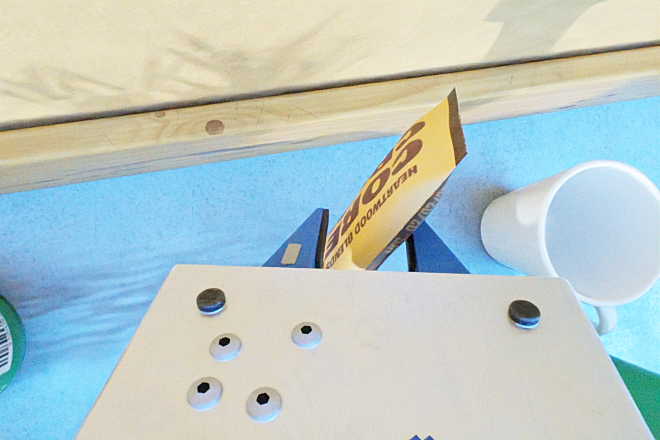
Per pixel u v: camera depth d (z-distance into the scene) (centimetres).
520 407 7.3
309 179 34.2
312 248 14.8
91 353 31.5
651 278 27.0
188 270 10.4
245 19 15.6
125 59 17.2
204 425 7.2
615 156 38.2
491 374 7.9
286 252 14.6
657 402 22.9
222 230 33.1
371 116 25.5
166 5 13.7
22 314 30.9
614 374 7.9
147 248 32.3
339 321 9.0
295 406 7.4
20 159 22.1
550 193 26.1
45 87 18.6
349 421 7.2
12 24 13.3
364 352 8.3
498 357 8.2
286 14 15.7
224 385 7.8
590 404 7.4
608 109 38.3
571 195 32.8
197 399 7.4
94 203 31.9
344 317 9.1
